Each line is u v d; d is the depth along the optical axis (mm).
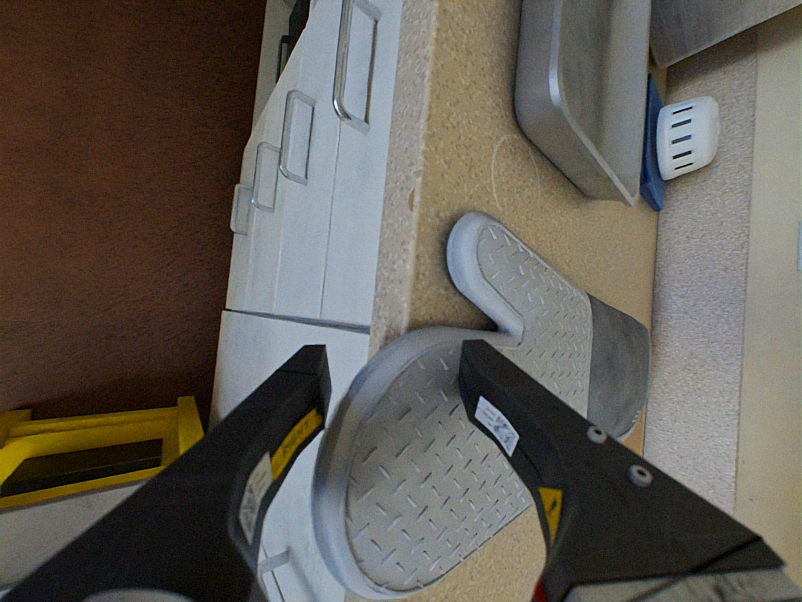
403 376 110
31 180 620
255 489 76
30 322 626
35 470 499
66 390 662
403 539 109
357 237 239
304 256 333
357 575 100
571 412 85
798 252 378
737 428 395
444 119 148
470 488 132
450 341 127
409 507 109
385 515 103
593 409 223
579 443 75
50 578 50
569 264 255
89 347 683
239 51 859
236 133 861
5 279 603
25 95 612
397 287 143
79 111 661
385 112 224
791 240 386
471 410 110
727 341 409
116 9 693
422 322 143
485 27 167
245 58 870
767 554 54
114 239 704
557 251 239
